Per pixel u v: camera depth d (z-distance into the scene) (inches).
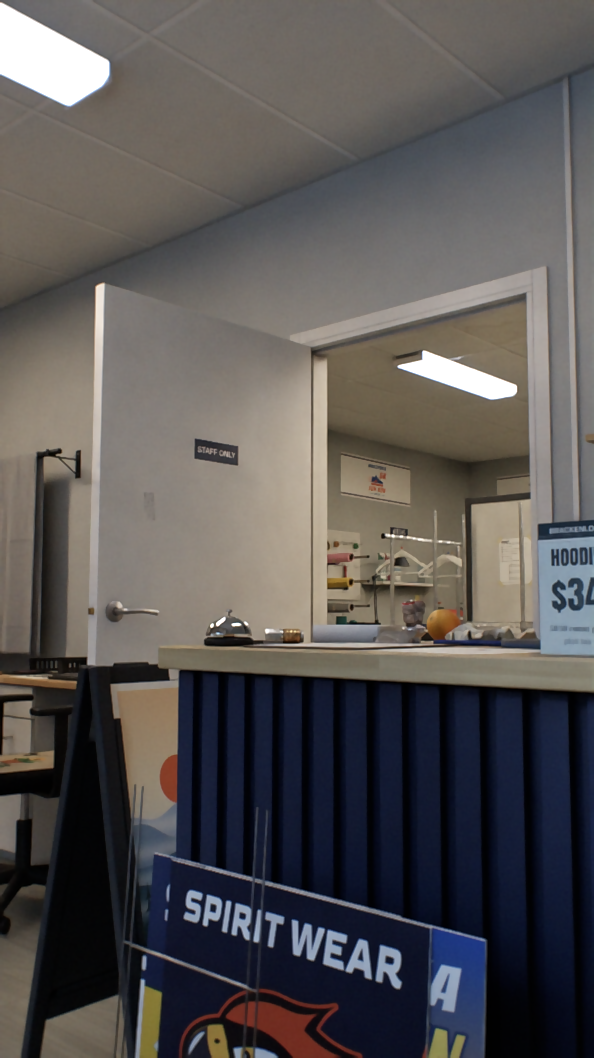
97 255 176.02
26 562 180.82
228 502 128.49
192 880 53.41
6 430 201.91
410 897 49.68
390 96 122.36
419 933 43.11
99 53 113.33
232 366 130.64
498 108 124.43
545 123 119.55
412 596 367.64
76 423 184.51
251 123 129.13
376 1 103.50
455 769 47.80
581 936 43.30
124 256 176.42
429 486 381.14
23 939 113.36
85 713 70.10
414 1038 42.47
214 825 59.18
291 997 47.46
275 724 56.69
